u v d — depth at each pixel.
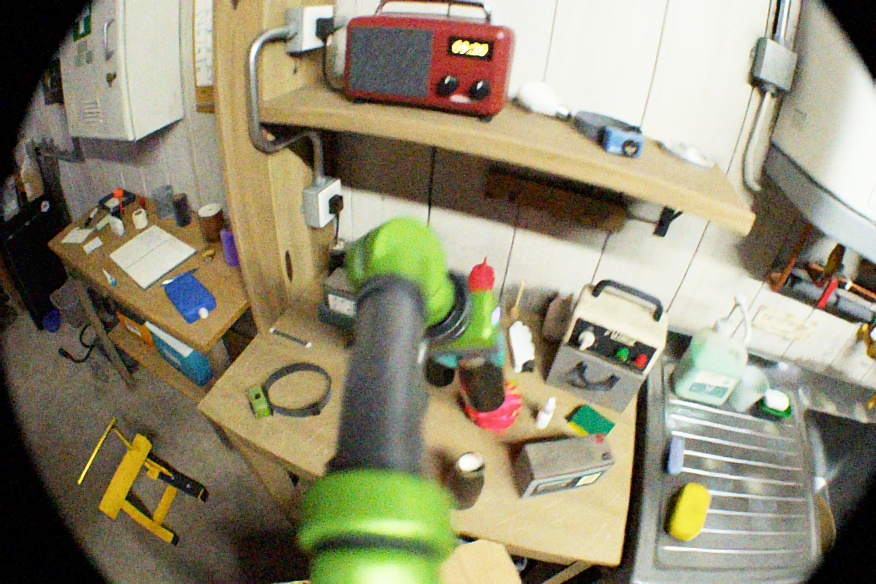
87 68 0.731
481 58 0.527
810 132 0.447
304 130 0.761
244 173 0.669
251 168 0.684
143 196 1.294
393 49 0.544
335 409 0.754
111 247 1.023
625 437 0.757
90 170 1.369
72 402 1.380
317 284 1.033
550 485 0.620
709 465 0.683
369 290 0.247
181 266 0.994
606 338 0.722
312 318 0.937
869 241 0.396
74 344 1.663
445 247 1.004
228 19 0.477
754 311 0.819
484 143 0.555
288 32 0.593
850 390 0.791
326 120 0.604
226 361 0.918
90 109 0.824
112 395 1.502
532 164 0.552
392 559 0.113
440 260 0.305
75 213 1.674
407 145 0.878
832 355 0.784
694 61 0.584
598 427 0.749
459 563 0.563
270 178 0.753
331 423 0.728
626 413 0.806
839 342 0.755
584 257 0.902
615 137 0.541
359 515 0.120
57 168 1.512
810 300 0.741
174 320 0.838
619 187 0.529
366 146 0.908
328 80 0.786
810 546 0.477
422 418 0.186
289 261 0.906
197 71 0.889
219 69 0.512
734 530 0.552
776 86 0.512
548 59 0.682
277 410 0.712
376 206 0.997
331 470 0.148
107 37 0.650
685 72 0.603
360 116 0.585
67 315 1.664
